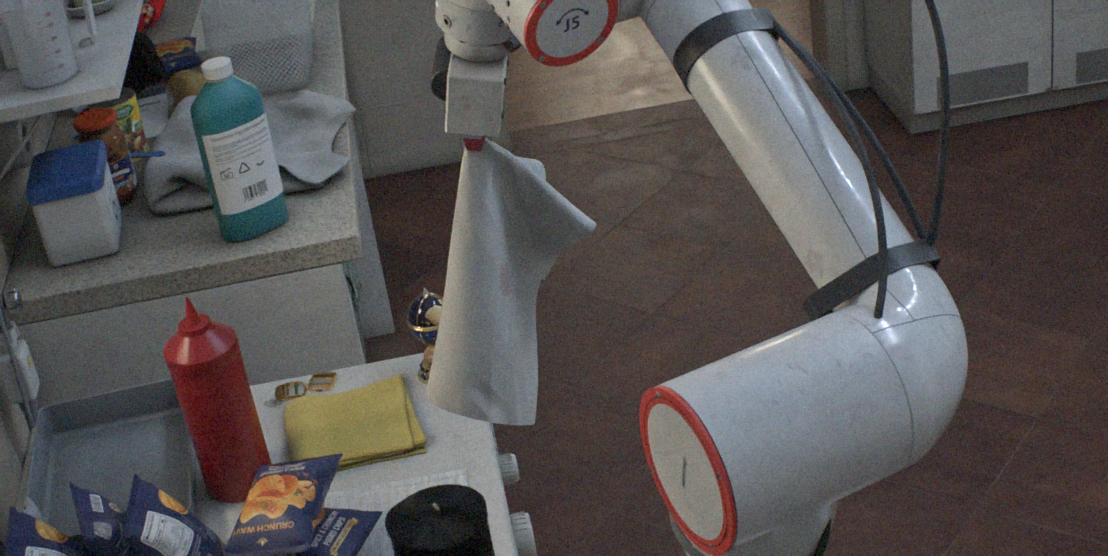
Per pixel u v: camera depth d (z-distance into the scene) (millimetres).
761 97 1135
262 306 2151
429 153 4277
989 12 3901
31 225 2284
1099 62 4022
